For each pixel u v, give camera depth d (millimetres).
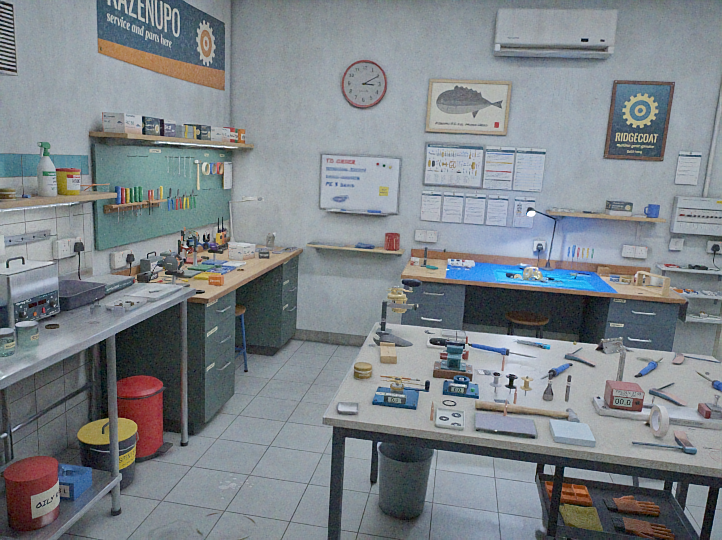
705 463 1547
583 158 4241
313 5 4381
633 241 4285
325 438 3220
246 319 4444
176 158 3785
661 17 3987
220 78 4396
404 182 4503
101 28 2952
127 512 2477
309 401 3692
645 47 4038
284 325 4483
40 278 2216
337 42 4400
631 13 4015
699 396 2015
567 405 1877
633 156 4160
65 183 2621
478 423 1682
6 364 1809
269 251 4494
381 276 4673
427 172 4443
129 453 2631
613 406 1813
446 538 2421
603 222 4298
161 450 2913
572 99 4182
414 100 4378
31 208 2582
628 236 4285
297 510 2556
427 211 4501
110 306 2462
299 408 3582
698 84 4022
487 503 2687
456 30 4235
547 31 3948
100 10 2932
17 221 2507
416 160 4456
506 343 2496
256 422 3366
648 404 1830
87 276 2989
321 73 4463
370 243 4639
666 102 4065
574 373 2175
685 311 3721
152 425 2883
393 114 4424
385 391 1880
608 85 4123
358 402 1813
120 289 2823
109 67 3050
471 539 2423
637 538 2222
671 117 4089
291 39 4456
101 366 3189
